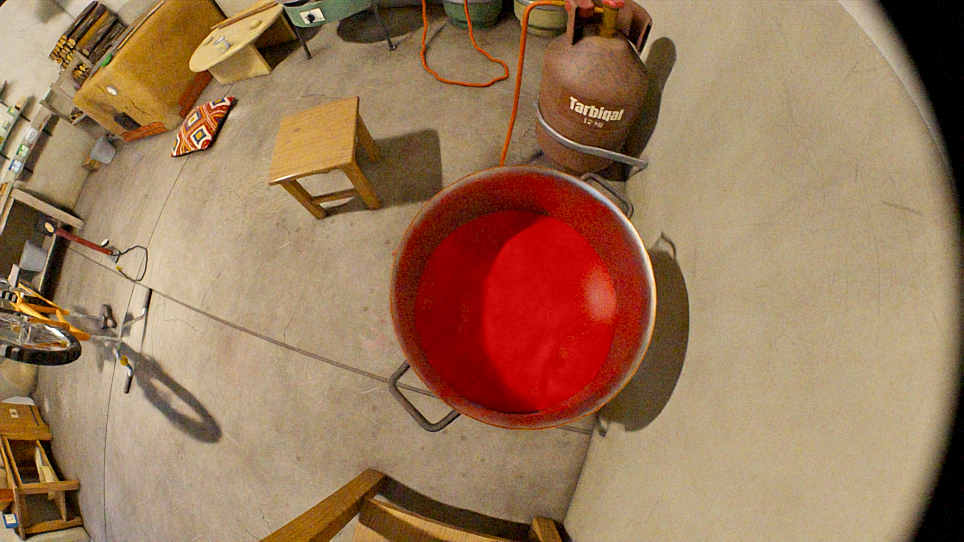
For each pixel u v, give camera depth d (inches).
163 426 43.49
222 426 40.82
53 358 21.70
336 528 22.09
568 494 29.95
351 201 44.19
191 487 39.79
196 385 43.43
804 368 6.59
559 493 30.22
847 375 4.15
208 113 54.59
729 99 12.22
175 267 50.34
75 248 68.51
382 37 53.46
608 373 15.92
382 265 40.85
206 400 42.40
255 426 39.67
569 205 18.63
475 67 46.10
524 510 30.60
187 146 55.08
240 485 38.17
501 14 49.07
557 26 41.78
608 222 16.46
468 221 22.75
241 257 46.56
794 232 7.91
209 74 65.33
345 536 33.79
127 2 45.46
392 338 38.44
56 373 58.67
